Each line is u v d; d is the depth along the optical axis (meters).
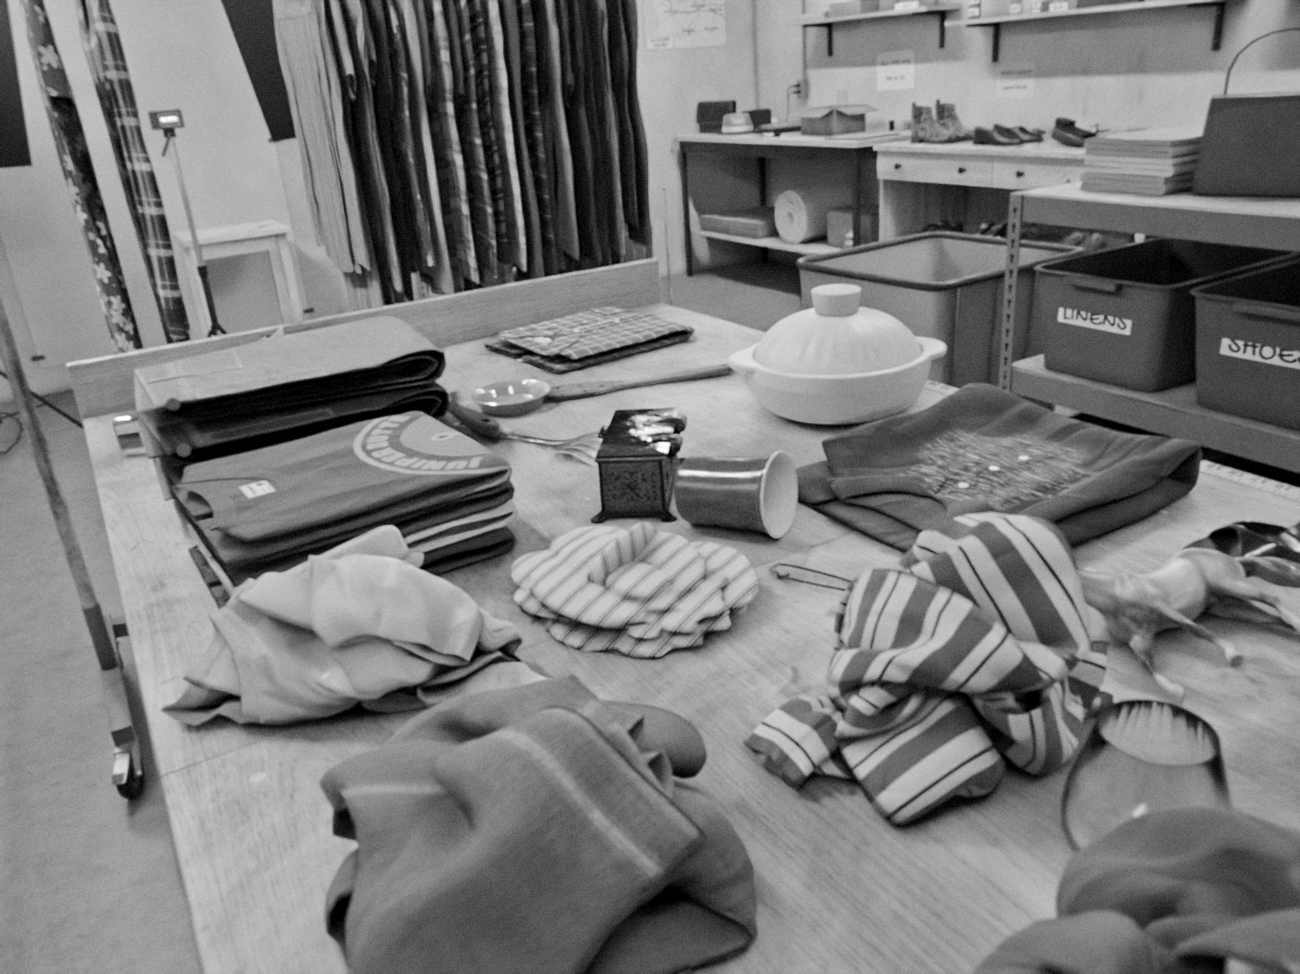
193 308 5.484
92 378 1.651
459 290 2.348
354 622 0.779
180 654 0.933
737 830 0.667
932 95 5.538
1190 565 0.843
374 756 0.630
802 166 6.620
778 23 6.471
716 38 6.564
